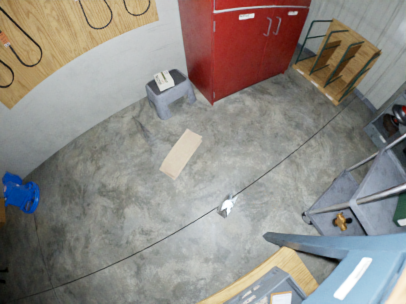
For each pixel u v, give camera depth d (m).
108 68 0.932
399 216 0.375
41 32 0.443
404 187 0.247
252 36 0.869
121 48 0.880
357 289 0.123
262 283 0.544
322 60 1.409
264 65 1.187
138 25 0.805
